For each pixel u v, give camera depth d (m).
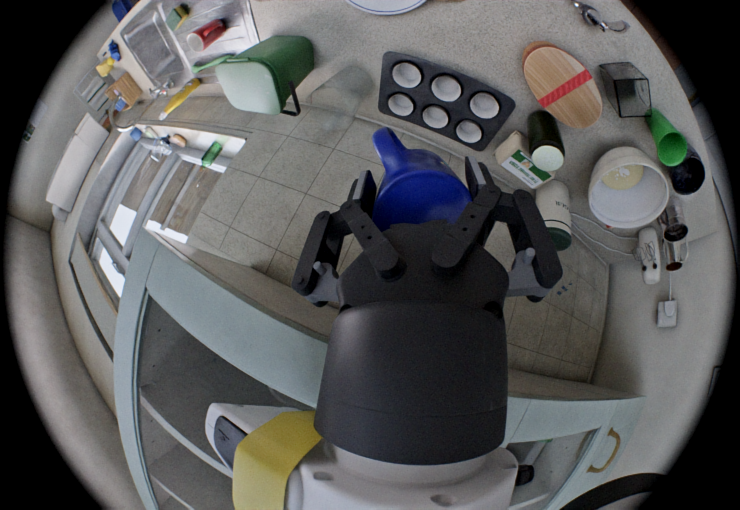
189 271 0.136
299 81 0.378
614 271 0.508
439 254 0.084
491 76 0.274
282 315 0.156
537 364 0.433
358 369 0.053
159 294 0.128
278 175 0.484
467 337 0.051
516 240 0.102
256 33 0.283
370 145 0.521
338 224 0.136
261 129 0.514
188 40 0.204
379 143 0.140
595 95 0.133
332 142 0.515
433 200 0.142
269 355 0.130
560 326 0.461
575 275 0.501
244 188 0.471
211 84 0.486
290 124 0.522
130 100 0.410
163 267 0.133
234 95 0.342
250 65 0.251
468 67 0.281
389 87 0.387
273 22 0.256
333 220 0.138
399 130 0.539
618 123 0.156
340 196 0.483
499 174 0.526
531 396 0.143
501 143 0.415
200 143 0.601
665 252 0.186
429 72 0.313
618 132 0.171
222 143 0.560
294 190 0.479
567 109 0.198
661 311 0.199
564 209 0.384
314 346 0.135
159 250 0.136
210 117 0.520
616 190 0.266
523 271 0.081
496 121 0.352
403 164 0.141
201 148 0.646
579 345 0.452
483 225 0.091
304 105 0.542
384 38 0.280
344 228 0.140
